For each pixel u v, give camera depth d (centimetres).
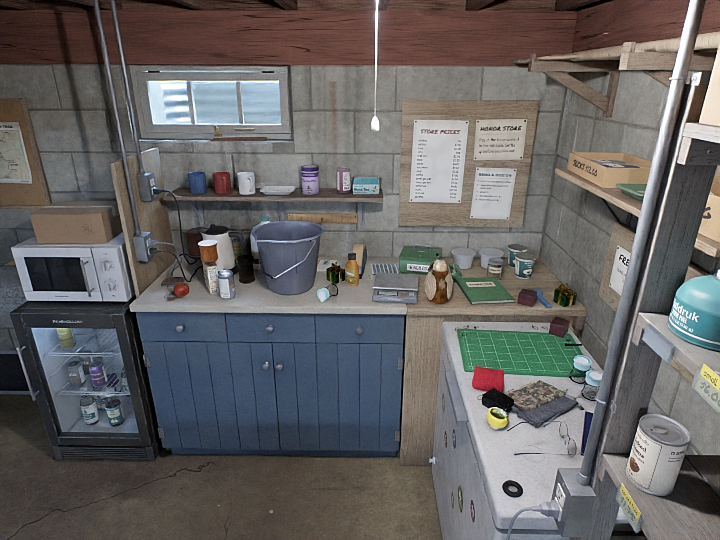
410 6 215.6
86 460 238.8
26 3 212.6
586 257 200.5
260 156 236.4
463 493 153.0
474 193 237.9
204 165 238.7
